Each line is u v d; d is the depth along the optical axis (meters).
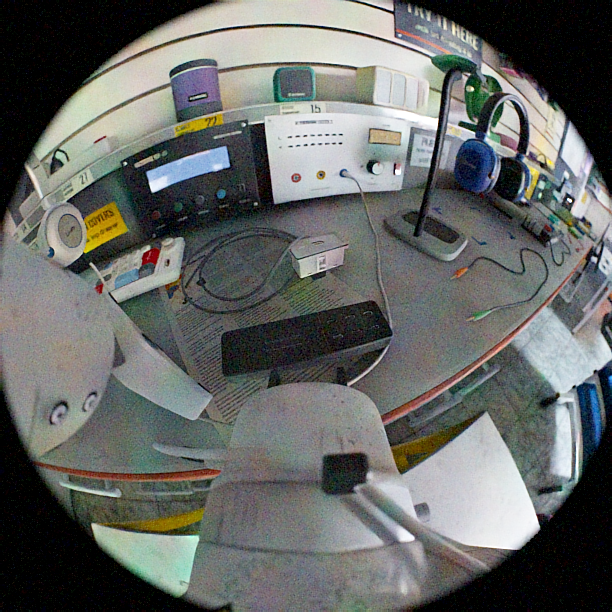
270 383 0.118
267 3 0.112
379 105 0.274
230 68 0.227
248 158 0.278
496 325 0.188
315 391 0.092
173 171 0.246
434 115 0.385
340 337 0.167
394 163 0.353
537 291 0.216
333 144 0.299
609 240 1.009
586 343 0.965
